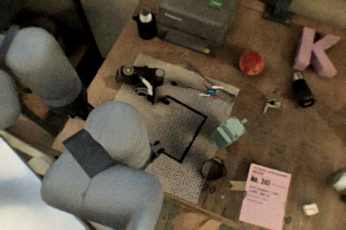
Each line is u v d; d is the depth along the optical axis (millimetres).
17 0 987
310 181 732
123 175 320
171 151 748
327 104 816
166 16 758
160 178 721
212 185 720
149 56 855
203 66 849
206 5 736
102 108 345
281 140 771
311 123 792
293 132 780
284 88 830
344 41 901
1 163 839
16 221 781
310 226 691
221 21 719
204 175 728
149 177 329
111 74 828
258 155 753
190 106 799
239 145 761
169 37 802
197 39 803
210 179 725
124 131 334
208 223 1404
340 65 867
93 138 332
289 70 853
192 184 719
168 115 786
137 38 877
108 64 840
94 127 335
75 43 1547
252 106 805
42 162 1300
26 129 1584
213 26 724
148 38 862
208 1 741
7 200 801
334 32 913
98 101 795
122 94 805
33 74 380
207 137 766
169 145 755
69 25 1627
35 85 409
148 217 294
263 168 732
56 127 1594
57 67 400
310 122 793
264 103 810
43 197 317
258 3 945
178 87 820
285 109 805
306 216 700
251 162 745
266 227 686
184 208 1452
